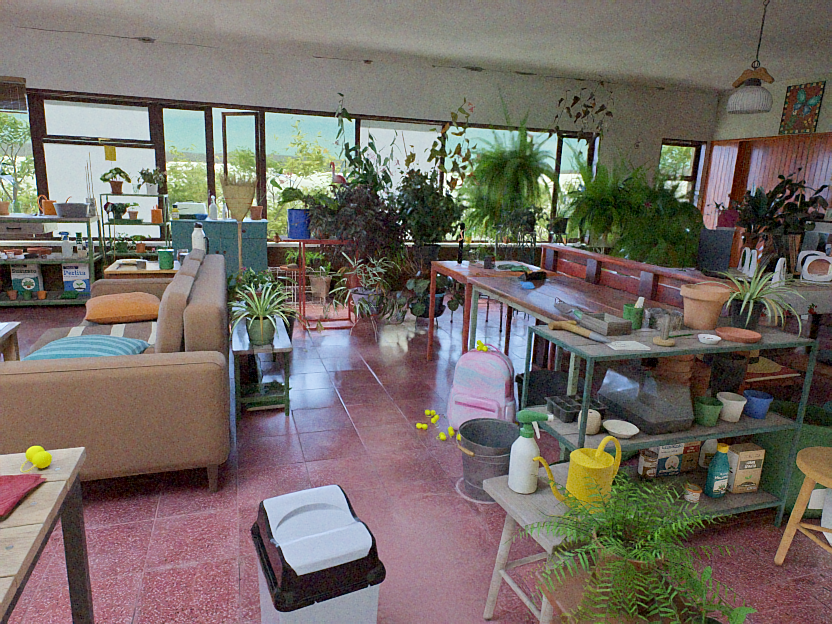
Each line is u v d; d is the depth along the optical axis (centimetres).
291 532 133.0
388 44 566.9
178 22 516.7
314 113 598.0
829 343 505.3
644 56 574.6
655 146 741.5
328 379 363.0
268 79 576.5
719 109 754.4
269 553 128.8
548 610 141.0
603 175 601.6
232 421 295.0
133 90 541.5
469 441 223.8
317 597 120.5
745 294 213.9
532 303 264.7
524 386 212.1
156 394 206.6
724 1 403.3
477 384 284.3
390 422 301.5
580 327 197.1
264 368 379.1
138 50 535.3
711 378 231.0
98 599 168.9
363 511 219.2
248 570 183.8
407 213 511.6
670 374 214.4
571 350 181.6
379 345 443.2
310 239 463.9
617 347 182.1
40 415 196.0
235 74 565.9
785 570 194.6
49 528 89.5
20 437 195.8
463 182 552.0
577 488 143.4
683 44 522.9
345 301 443.0
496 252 644.5
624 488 125.9
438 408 323.0
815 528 189.2
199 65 554.1
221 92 565.7
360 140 631.0
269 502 140.6
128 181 539.5
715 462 214.7
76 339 237.4
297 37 553.6
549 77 672.5
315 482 238.8
